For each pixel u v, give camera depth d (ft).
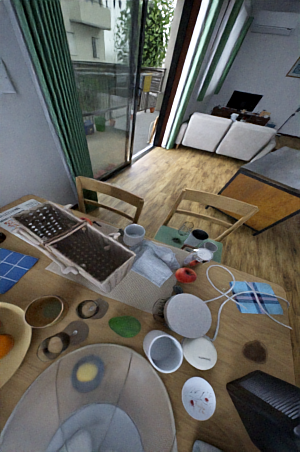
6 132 2.507
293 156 5.285
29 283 1.613
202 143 8.811
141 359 1.301
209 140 8.515
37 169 3.327
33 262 1.740
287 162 4.848
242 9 8.265
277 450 0.859
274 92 12.979
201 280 1.835
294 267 4.615
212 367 1.314
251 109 13.929
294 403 0.906
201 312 1.180
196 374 1.274
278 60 11.615
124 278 1.748
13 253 1.780
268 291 1.818
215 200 2.771
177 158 8.935
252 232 5.440
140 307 1.561
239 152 8.466
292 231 5.698
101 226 2.212
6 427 0.907
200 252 1.656
